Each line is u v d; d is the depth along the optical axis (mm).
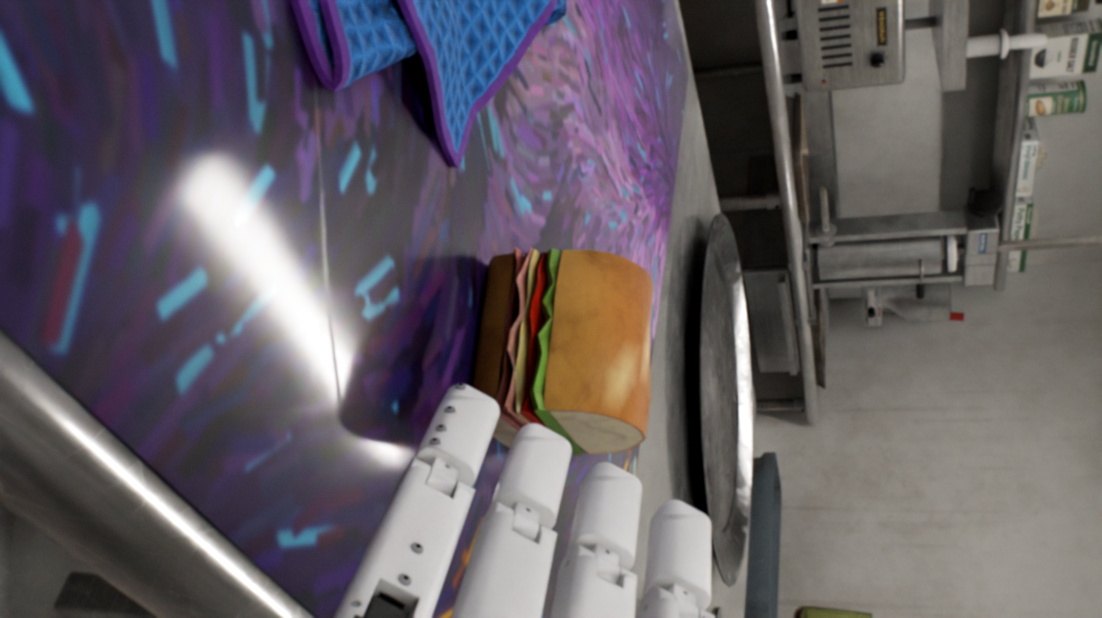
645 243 693
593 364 358
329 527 272
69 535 206
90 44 192
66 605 394
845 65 2504
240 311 238
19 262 173
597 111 580
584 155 548
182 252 218
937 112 3099
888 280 2884
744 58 3087
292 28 265
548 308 370
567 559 199
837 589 2948
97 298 192
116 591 392
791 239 2645
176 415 213
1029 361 3275
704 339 924
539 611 172
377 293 307
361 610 150
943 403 3270
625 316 371
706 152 1012
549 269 377
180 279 217
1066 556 2795
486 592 169
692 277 890
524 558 182
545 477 208
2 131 171
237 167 239
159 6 212
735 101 3229
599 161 579
